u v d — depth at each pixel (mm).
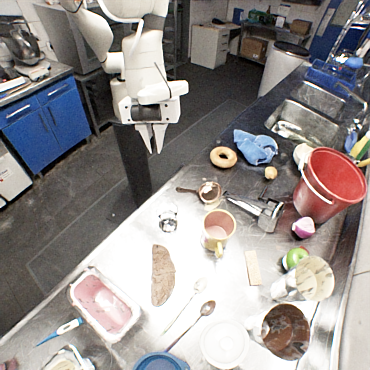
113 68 762
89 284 457
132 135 1033
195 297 506
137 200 1517
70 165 1953
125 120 391
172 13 2767
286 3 2840
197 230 629
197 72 3341
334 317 384
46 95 1413
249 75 3403
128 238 604
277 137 920
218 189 706
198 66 3526
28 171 1889
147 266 554
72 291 406
